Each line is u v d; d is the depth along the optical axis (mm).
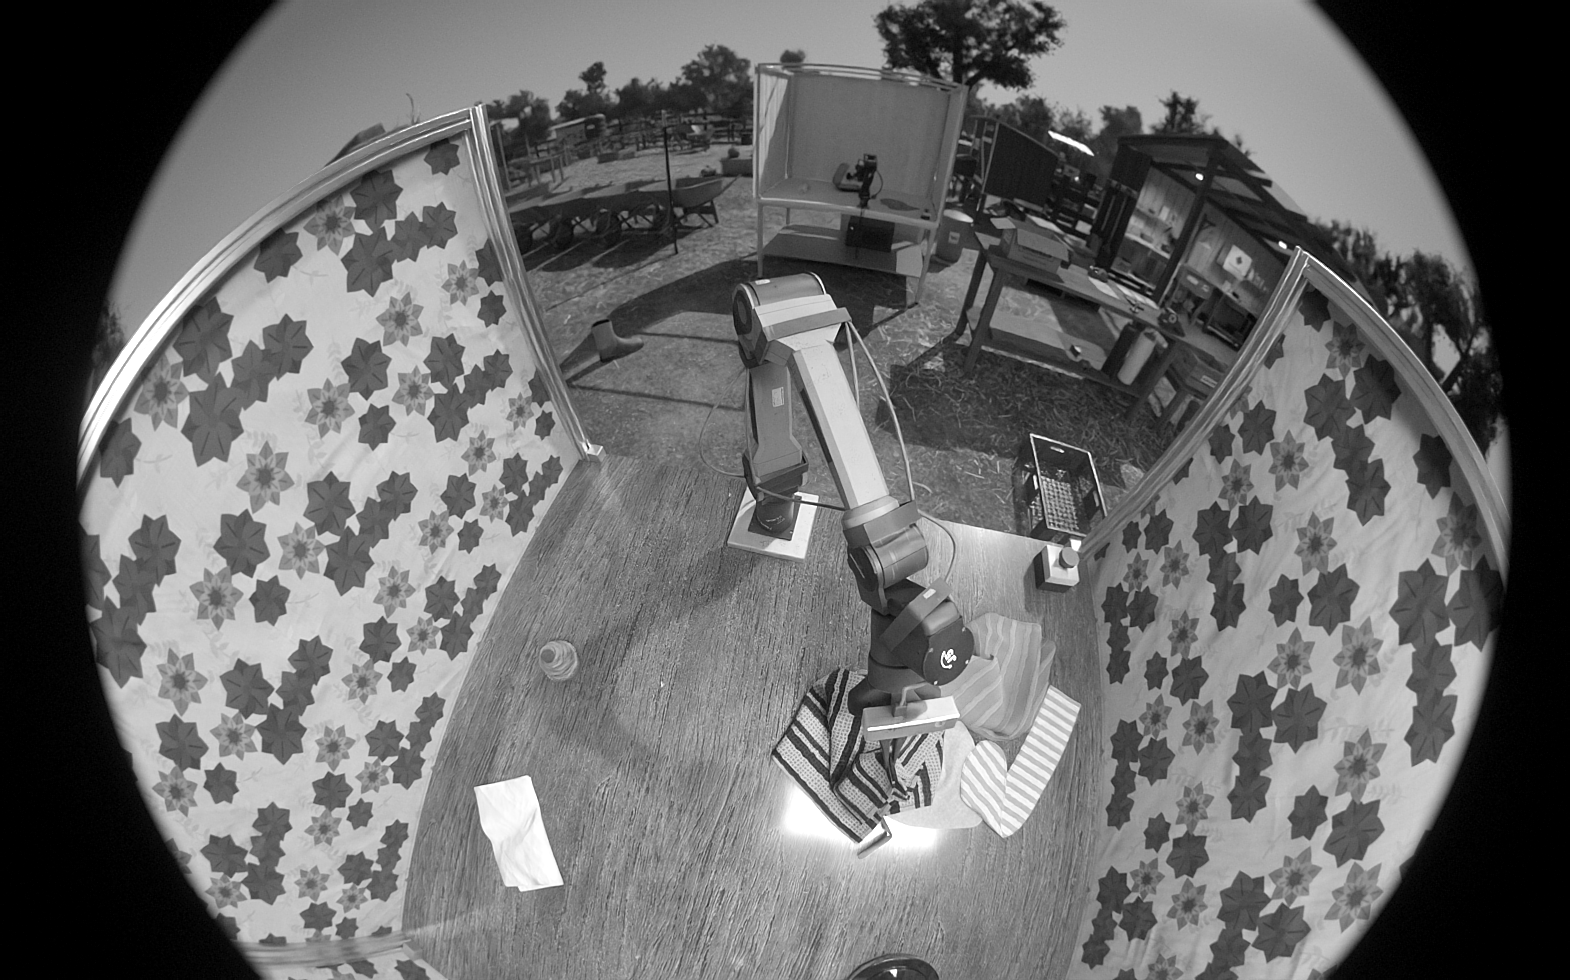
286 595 197
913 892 379
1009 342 2256
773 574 679
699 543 707
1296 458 230
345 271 212
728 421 2065
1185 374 1938
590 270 3334
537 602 616
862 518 349
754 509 736
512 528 630
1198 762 276
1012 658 588
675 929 333
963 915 347
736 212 4441
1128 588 555
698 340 2515
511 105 48299
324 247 171
